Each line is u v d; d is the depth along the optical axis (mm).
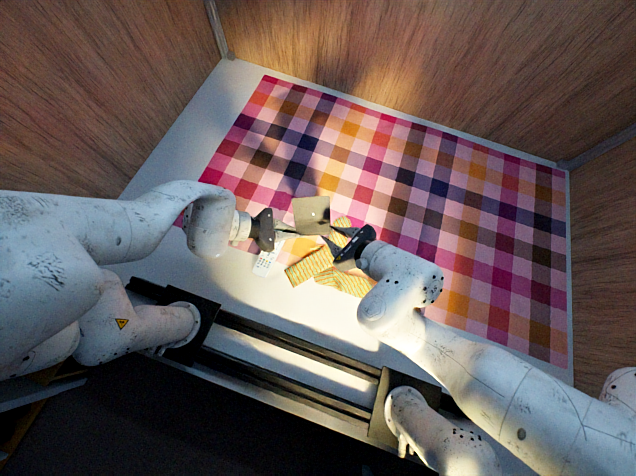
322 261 803
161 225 323
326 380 703
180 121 969
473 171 993
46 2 521
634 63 685
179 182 372
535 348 776
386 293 354
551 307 825
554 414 199
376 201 913
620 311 700
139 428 1249
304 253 824
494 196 959
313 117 1026
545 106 861
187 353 660
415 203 922
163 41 807
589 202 900
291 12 863
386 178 950
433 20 749
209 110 998
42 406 1213
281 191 892
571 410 197
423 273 347
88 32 608
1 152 533
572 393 209
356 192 919
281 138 977
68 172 671
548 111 872
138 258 315
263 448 1259
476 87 881
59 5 542
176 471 1203
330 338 742
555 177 1014
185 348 663
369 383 709
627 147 837
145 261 778
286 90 1065
